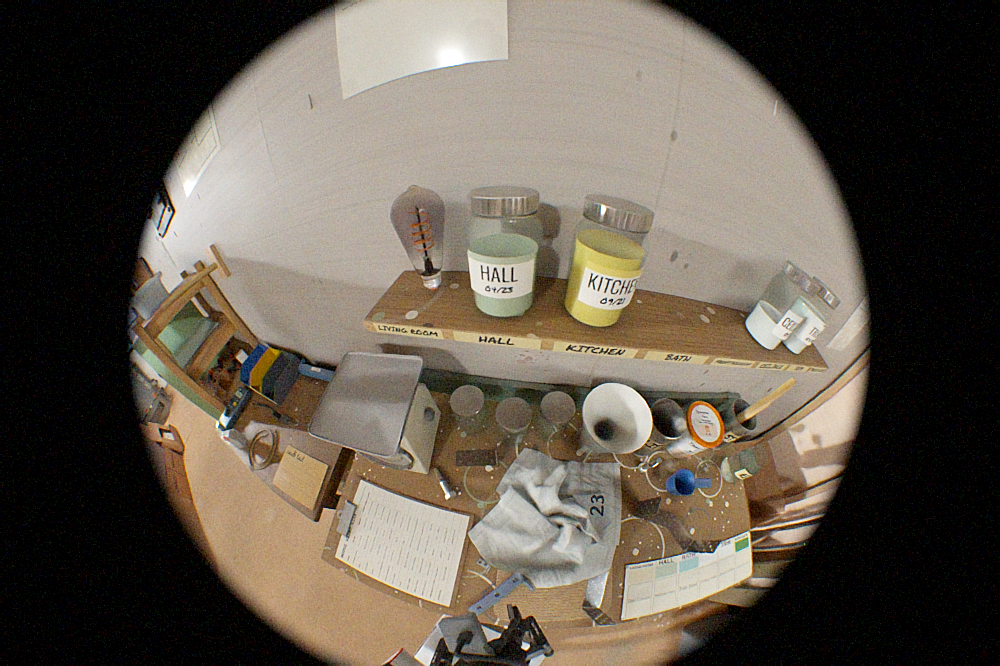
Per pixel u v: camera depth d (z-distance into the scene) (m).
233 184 0.207
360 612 0.485
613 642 0.374
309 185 0.238
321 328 0.526
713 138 0.125
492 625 0.300
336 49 0.090
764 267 0.205
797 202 0.112
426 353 0.516
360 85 0.137
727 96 0.080
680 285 0.280
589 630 0.460
